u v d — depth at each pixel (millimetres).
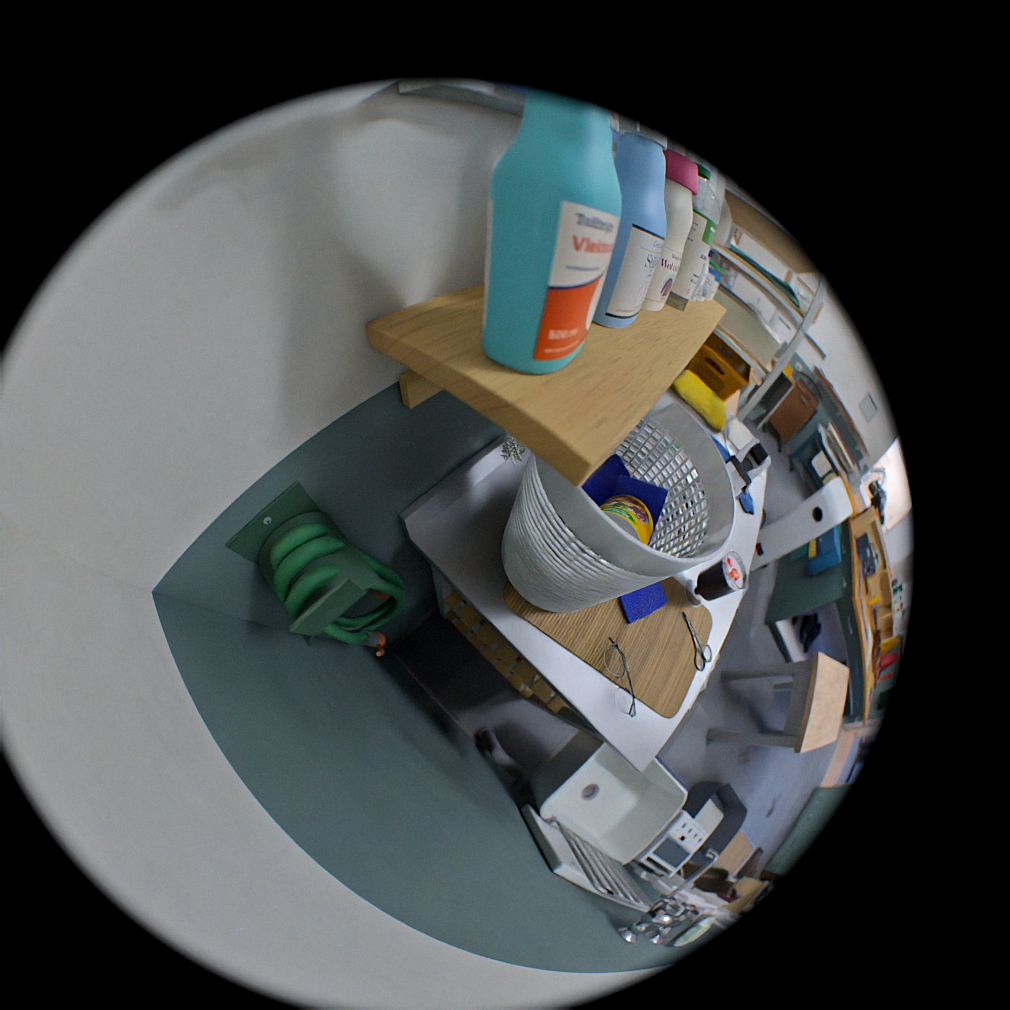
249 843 88
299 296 119
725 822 626
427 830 248
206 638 222
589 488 332
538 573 337
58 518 73
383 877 133
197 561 208
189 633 201
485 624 825
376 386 225
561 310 97
